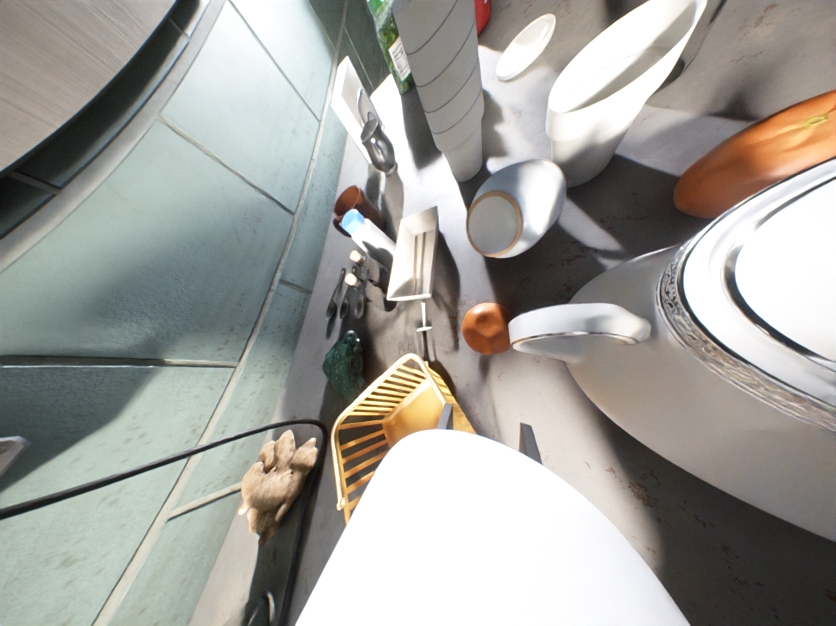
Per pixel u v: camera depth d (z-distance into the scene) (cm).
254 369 41.8
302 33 72.0
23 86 29.8
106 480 20.4
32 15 31.9
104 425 30.0
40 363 28.2
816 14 22.4
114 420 30.5
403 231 37.4
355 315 38.5
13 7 31.2
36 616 27.7
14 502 26.8
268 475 32.0
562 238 24.9
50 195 30.5
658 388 10.7
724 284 7.8
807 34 22.1
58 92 31.2
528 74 38.0
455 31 23.4
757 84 22.2
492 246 23.0
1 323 27.2
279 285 48.2
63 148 32.0
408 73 58.8
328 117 74.3
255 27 58.4
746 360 7.3
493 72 43.4
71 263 30.3
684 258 8.7
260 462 34.5
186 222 38.3
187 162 40.5
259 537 32.4
